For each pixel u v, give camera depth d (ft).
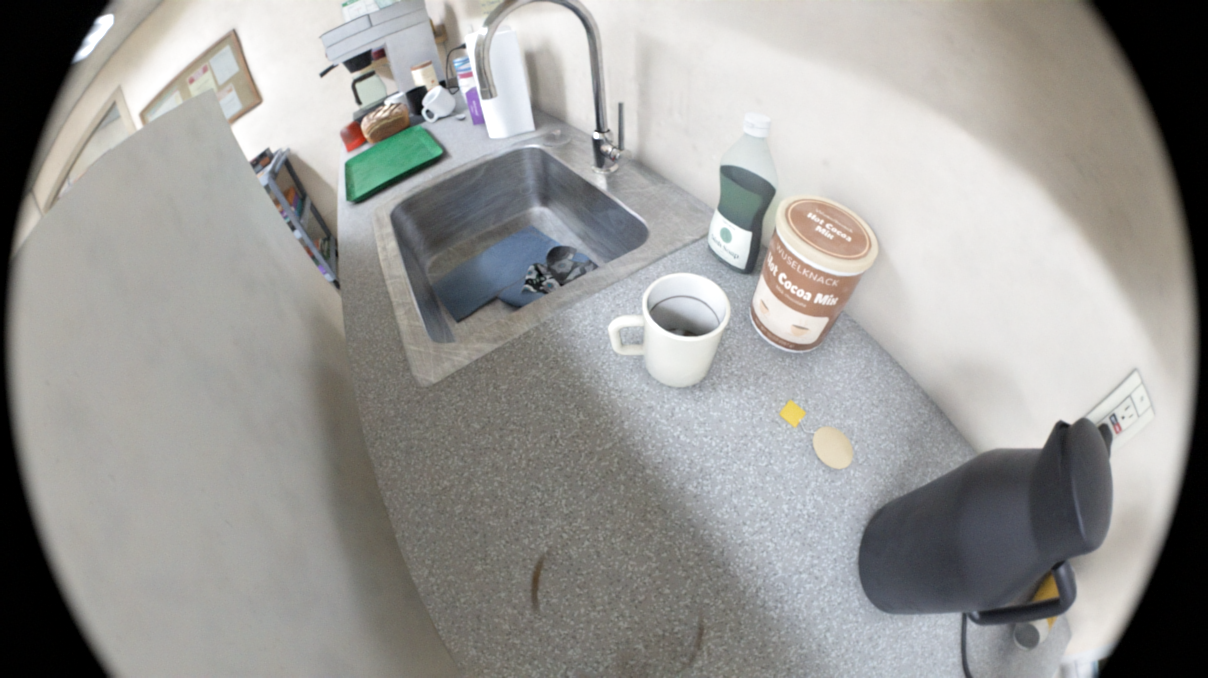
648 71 1.676
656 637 0.834
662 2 1.271
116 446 0.263
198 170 0.875
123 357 0.365
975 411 0.946
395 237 2.015
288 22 3.114
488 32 1.220
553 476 1.152
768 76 1.136
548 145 2.464
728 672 0.739
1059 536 0.208
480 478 1.158
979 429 0.940
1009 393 0.771
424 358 1.452
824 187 1.232
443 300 2.412
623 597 0.915
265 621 0.504
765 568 0.918
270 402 1.140
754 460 1.126
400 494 1.125
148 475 0.350
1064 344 0.500
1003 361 0.774
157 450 0.418
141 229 0.481
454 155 2.606
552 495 1.116
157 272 0.578
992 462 0.491
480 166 2.459
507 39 2.005
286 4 2.803
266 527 0.743
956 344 0.964
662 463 1.153
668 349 1.114
